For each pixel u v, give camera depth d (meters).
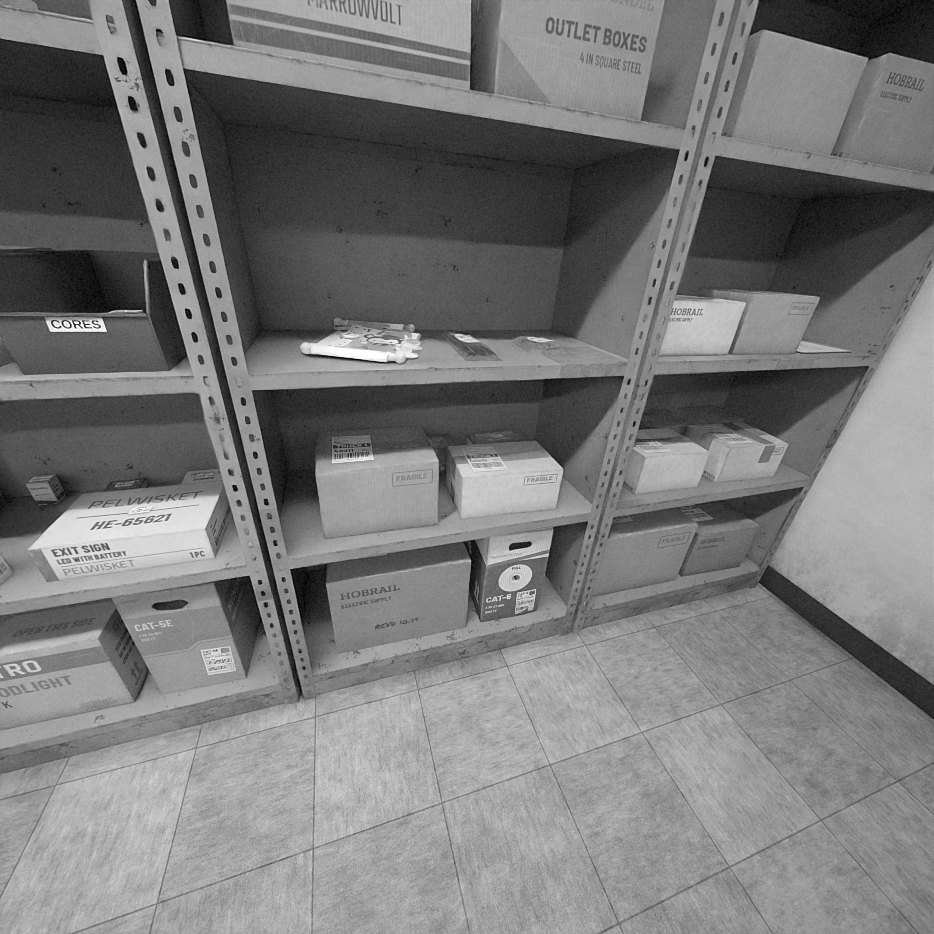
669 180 0.846
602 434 1.152
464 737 1.135
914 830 1.000
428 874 0.883
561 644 1.425
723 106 0.762
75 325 0.645
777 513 1.609
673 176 0.798
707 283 1.460
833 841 0.972
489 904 0.847
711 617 1.571
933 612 1.233
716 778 1.078
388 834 0.939
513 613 1.387
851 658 1.437
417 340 1.003
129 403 1.090
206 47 0.534
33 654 0.923
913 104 0.932
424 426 1.390
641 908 0.854
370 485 0.982
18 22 0.480
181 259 0.628
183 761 1.048
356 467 0.961
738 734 1.183
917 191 1.141
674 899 0.869
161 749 1.069
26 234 0.879
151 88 0.565
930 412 1.195
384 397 1.298
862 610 1.407
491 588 1.297
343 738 1.116
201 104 0.724
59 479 1.127
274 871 0.874
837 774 1.102
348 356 0.844
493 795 1.018
